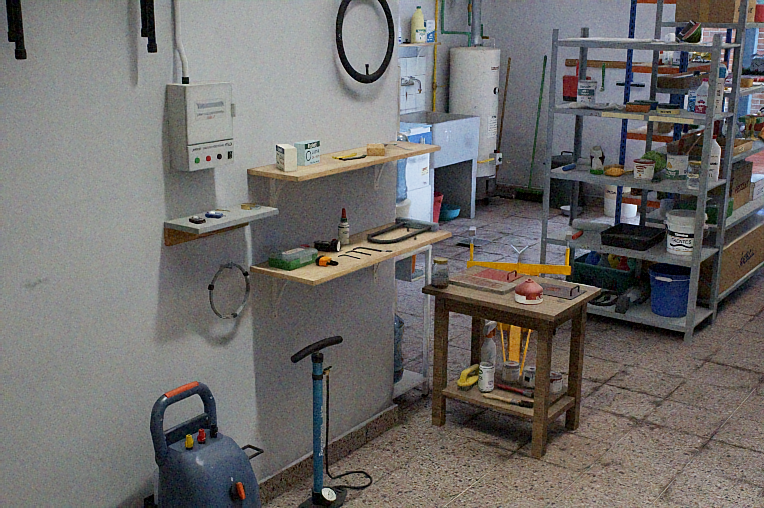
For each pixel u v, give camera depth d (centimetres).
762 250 621.3
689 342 513.1
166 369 300.3
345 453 386.0
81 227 265.5
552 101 531.0
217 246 310.1
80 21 254.8
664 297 525.2
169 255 293.8
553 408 396.4
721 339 524.0
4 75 239.3
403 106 787.8
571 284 405.0
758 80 584.4
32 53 244.7
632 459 386.3
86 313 271.6
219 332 317.2
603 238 533.8
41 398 263.7
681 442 401.6
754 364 488.5
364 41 355.9
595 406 436.1
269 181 324.9
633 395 448.7
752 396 449.0
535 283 378.9
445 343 405.2
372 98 365.5
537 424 384.0
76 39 254.6
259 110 316.0
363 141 365.1
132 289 284.0
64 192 259.2
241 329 325.8
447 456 387.1
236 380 327.8
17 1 232.1
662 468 379.1
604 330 536.2
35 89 247.0
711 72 478.1
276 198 326.6
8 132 242.7
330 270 319.8
